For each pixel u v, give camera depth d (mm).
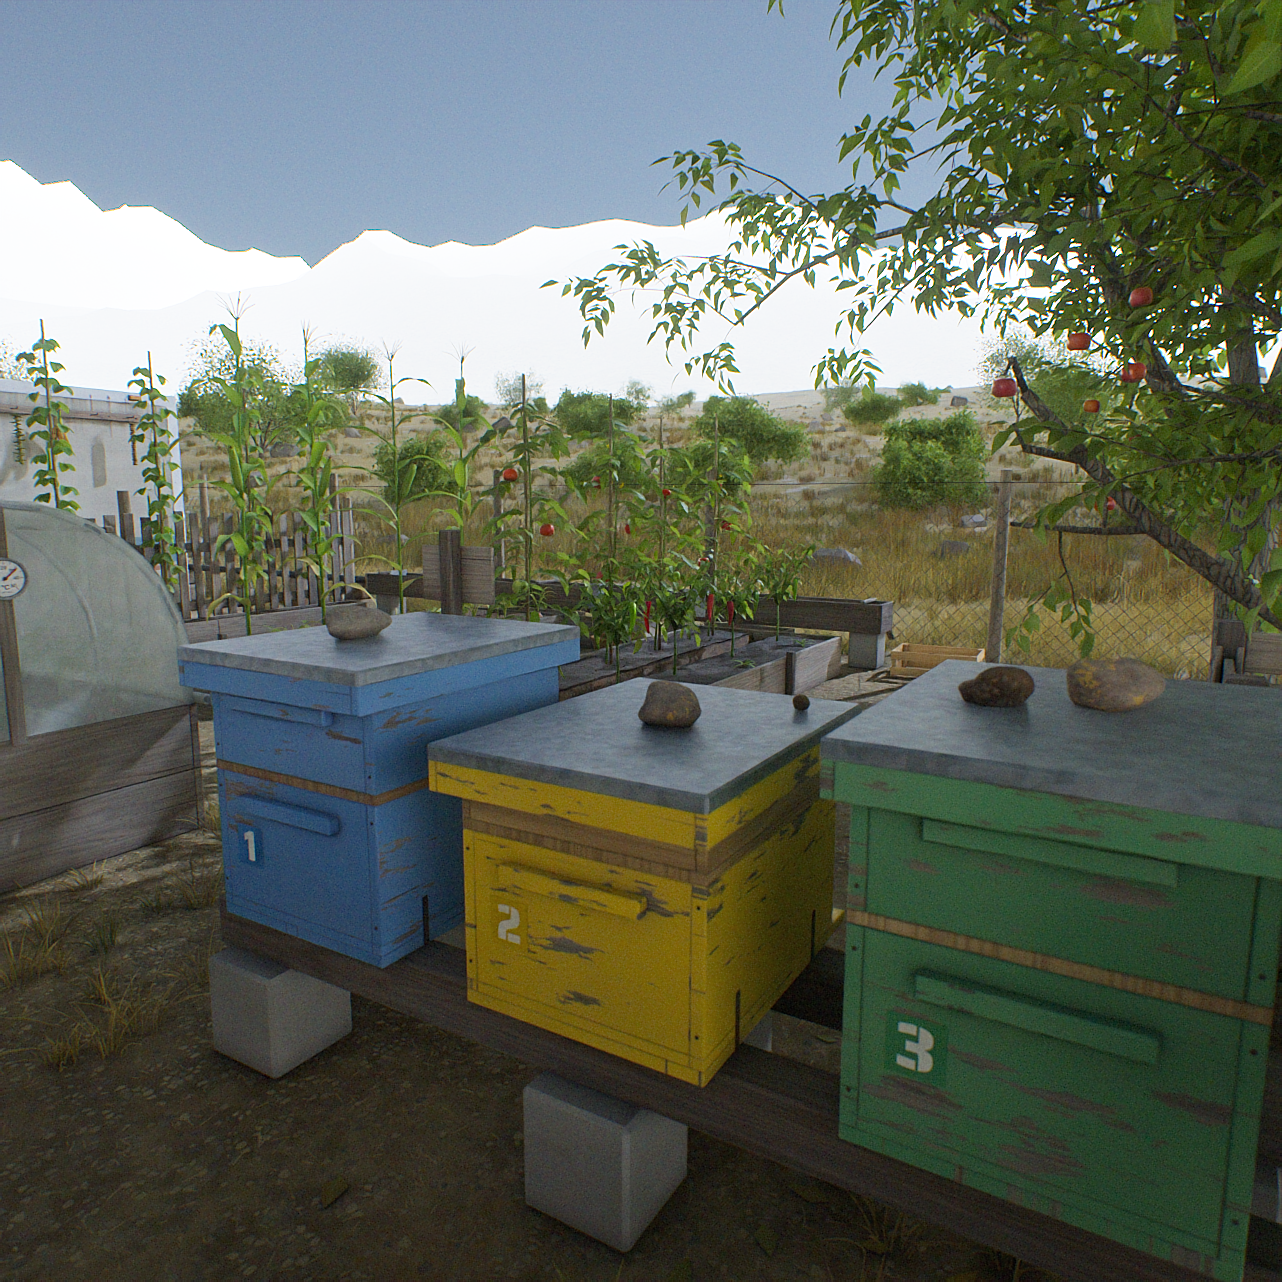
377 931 1529
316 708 1465
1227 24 2563
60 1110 1640
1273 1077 1258
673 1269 1304
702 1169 1497
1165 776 883
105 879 2626
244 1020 1740
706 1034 1222
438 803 1618
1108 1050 933
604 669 4695
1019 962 991
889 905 1059
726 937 1252
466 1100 1666
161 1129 1590
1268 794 830
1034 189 4035
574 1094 1371
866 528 19069
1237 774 891
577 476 29029
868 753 999
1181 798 849
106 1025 1902
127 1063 1775
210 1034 1870
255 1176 1481
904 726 1074
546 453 36451
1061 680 1349
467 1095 1680
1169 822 858
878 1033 1087
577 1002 1323
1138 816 871
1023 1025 974
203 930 2318
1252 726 1079
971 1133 1044
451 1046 1830
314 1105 1653
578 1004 1322
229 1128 1593
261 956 1770
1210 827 841
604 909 1245
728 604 4889
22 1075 1739
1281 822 811
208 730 4302
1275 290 3641
